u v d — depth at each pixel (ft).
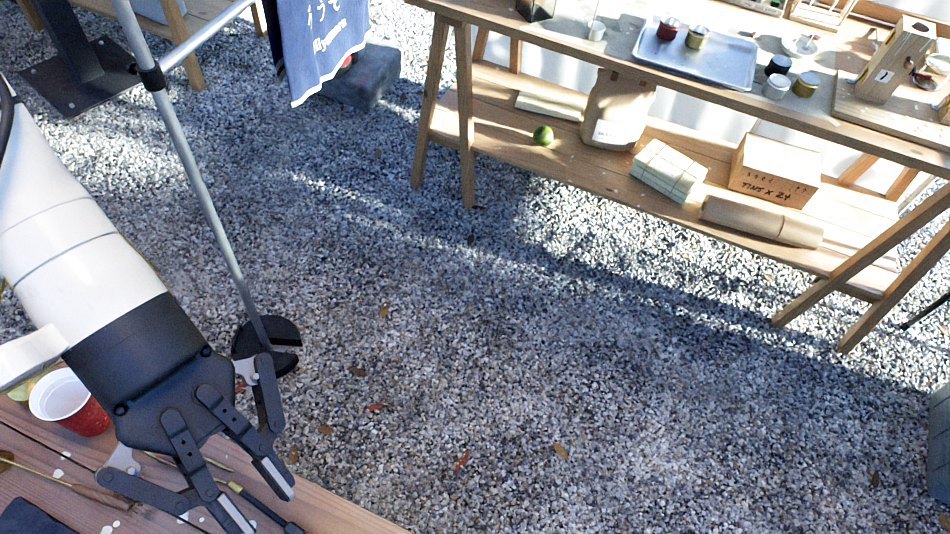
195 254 6.707
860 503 5.652
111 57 8.491
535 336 6.429
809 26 5.518
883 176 7.085
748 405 6.141
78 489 2.715
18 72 8.161
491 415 5.871
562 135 6.849
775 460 5.884
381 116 8.274
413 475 5.474
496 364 6.204
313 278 6.702
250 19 9.341
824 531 5.477
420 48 9.228
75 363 1.191
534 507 5.391
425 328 6.376
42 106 7.891
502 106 7.064
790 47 5.269
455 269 6.867
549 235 7.328
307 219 7.117
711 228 6.194
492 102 7.092
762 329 6.707
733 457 5.802
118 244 1.245
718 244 7.397
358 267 6.800
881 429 6.142
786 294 7.003
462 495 5.462
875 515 5.601
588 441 5.808
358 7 4.948
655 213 6.262
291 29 4.200
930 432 6.073
